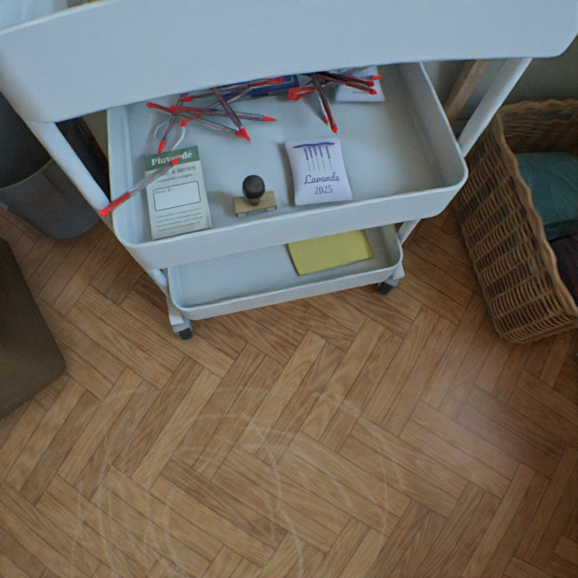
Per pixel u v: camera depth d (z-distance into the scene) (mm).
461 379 855
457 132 993
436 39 242
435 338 877
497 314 864
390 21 223
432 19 225
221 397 827
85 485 765
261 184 467
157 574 726
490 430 828
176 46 210
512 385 855
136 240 505
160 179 516
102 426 799
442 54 256
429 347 871
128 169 530
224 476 786
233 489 780
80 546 730
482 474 803
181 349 849
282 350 858
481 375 859
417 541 763
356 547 758
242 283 788
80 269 884
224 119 558
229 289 784
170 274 727
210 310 731
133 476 776
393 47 244
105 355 838
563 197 828
